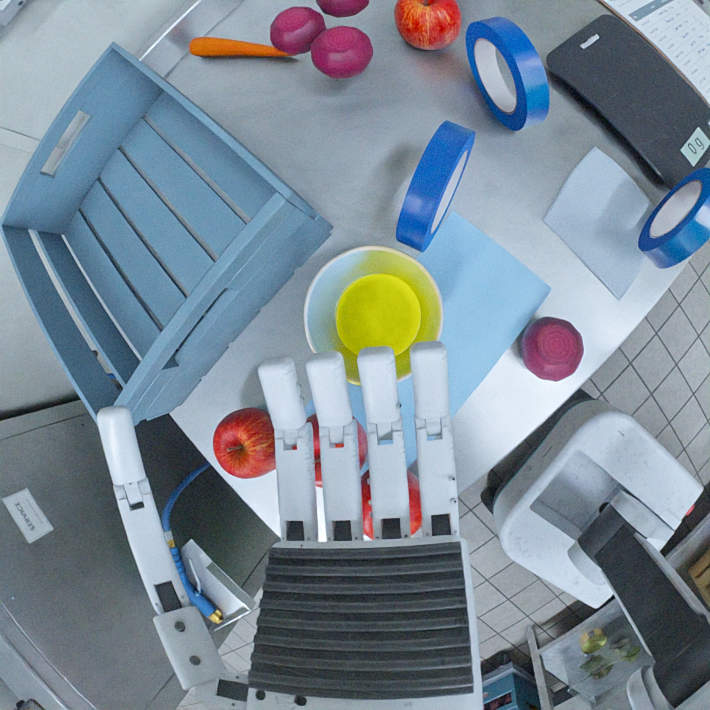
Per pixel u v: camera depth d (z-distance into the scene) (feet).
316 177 1.252
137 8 0.987
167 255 1.373
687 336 3.493
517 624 4.269
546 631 4.194
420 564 0.390
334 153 1.231
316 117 1.227
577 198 1.083
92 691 1.220
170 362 1.110
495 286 1.168
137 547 0.382
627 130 0.957
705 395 3.488
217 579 2.204
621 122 0.958
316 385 0.479
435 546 0.406
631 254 1.063
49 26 0.733
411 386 1.254
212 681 0.307
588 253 1.097
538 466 3.045
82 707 1.080
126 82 1.117
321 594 0.380
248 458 1.159
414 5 0.903
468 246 1.171
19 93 0.878
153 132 1.340
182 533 2.856
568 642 3.495
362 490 1.135
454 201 1.174
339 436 0.514
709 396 3.474
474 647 0.317
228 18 1.242
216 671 0.315
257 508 1.434
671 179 0.943
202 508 3.271
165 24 1.101
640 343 3.650
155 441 3.419
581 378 1.150
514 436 1.215
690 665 0.835
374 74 1.167
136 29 1.089
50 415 2.516
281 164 1.271
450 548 0.400
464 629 0.321
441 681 0.276
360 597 0.372
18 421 2.182
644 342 3.637
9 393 2.203
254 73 1.251
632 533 1.956
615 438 2.689
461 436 1.250
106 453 0.393
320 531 1.390
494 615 4.320
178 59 1.293
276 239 0.981
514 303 1.161
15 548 1.532
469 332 1.200
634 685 1.021
